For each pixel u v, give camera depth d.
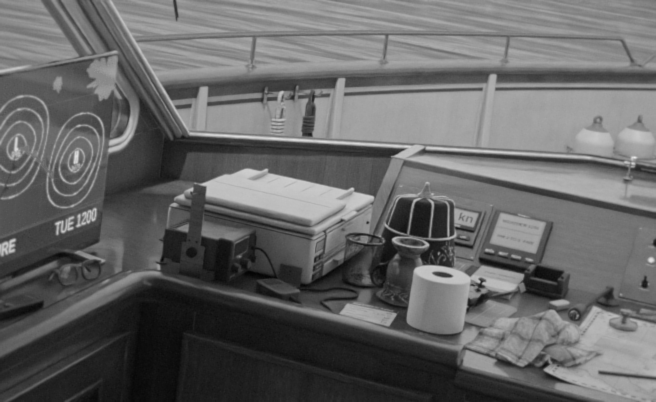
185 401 2.880
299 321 2.760
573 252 3.348
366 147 3.740
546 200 3.449
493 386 2.650
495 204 3.461
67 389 2.621
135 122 3.571
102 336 2.763
